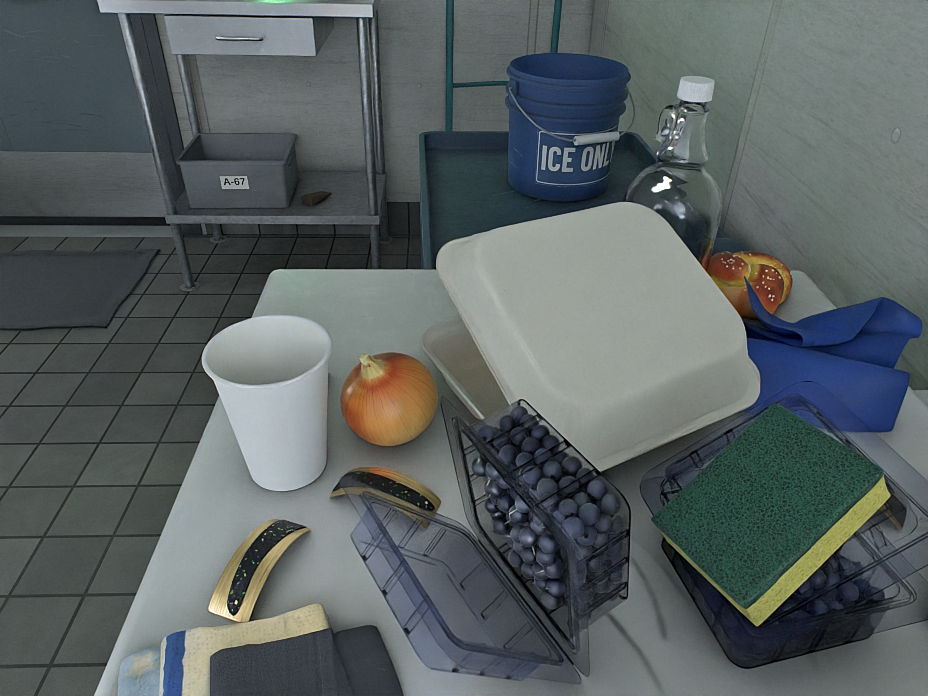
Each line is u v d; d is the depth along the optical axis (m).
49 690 1.261
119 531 1.565
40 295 2.398
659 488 0.537
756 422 0.393
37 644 1.335
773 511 0.357
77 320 2.270
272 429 0.479
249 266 2.616
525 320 0.498
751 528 0.357
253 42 1.962
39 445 1.790
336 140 2.631
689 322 0.536
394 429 0.529
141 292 2.440
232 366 0.513
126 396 1.962
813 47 0.993
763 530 0.353
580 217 0.573
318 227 2.834
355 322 0.724
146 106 2.096
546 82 1.236
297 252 2.720
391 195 2.766
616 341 0.509
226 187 2.308
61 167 2.726
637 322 0.524
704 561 0.359
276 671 0.385
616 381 0.488
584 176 1.338
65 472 1.713
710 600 0.441
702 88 0.649
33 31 2.442
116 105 2.598
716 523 0.368
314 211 2.348
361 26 1.987
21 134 2.647
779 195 1.093
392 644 0.424
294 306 0.747
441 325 0.647
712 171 1.360
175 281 2.509
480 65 2.492
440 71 2.499
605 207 0.587
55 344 2.166
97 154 2.701
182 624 0.432
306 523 0.500
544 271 0.529
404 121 2.598
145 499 1.646
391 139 2.636
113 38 2.464
